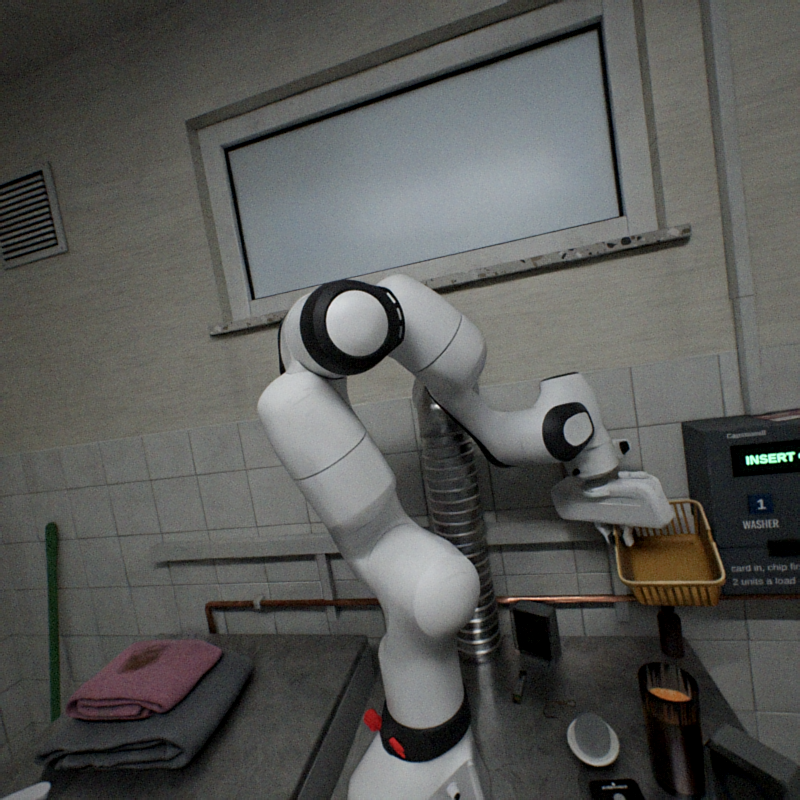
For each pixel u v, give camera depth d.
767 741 0.839
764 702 0.833
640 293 0.811
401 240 0.975
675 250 0.789
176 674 0.763
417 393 0.917
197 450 1.089
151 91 1.014
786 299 0.756
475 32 0.866
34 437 1.229
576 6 0.818
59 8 0.932
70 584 1.250
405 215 0.967
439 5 0.840
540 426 0.634
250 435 1.046
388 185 0.968
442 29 0.852
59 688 1.182
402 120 0.945
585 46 0.844
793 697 0.819
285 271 1.053
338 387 0.504
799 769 0.454
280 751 0.689
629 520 0.689
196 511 1.111
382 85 0.922
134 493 1.154
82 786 0.684
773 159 0.738
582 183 0.873
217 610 1.131
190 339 1.065
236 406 1.054
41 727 1.352
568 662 0.780
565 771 0.583
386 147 0.960
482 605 0.807
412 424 0.943
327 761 0.720
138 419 1.132
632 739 0.613
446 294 0.899
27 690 1.348
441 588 0.451
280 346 0.551
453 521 0.794
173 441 1.104
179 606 1.161
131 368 1.118
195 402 1.082
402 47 0.882
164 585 1.167
